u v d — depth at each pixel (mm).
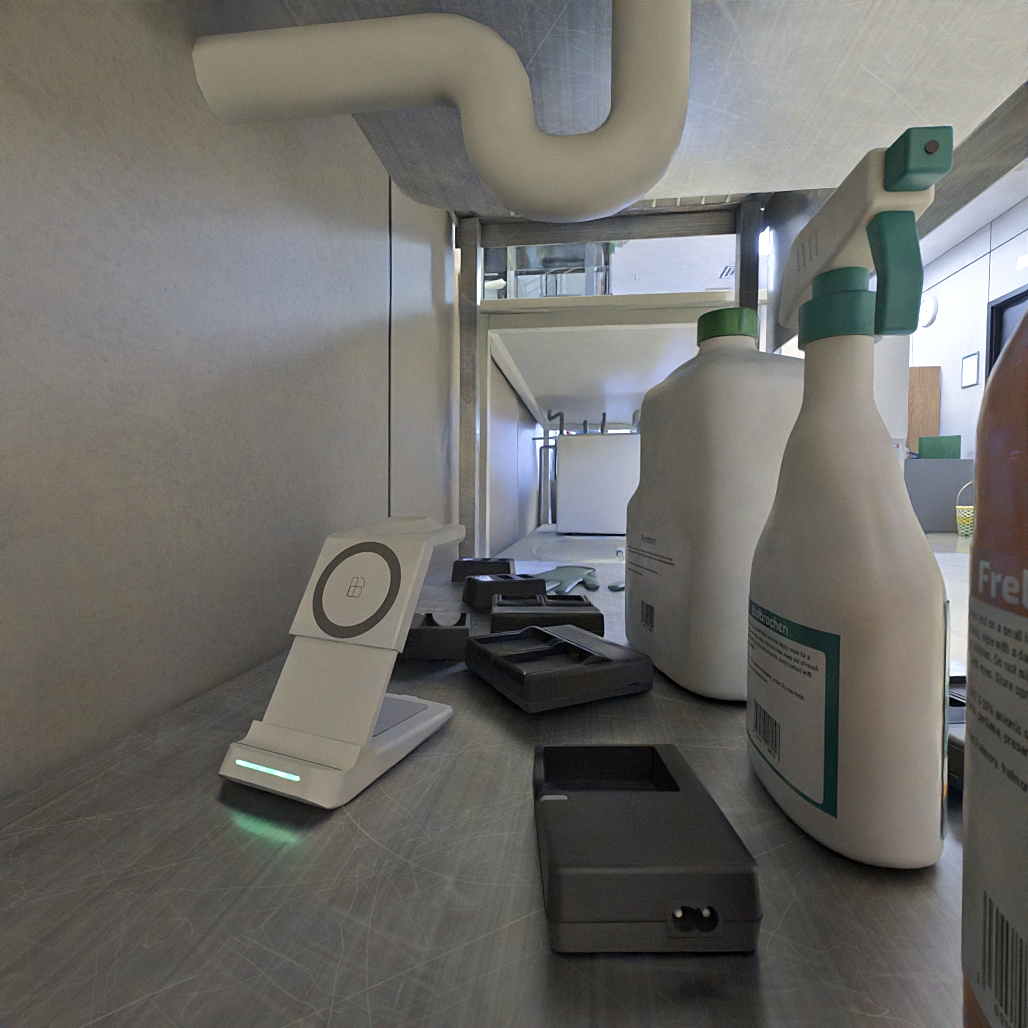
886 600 201
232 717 339
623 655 389
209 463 423
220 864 206
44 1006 150
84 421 319
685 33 243
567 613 526
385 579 297
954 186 505
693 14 316
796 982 159
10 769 281
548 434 3125
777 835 226
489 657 395
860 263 236
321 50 257
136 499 356
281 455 522
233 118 284
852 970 163
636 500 481
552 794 207
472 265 1109
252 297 475
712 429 366
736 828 231
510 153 247
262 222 489
